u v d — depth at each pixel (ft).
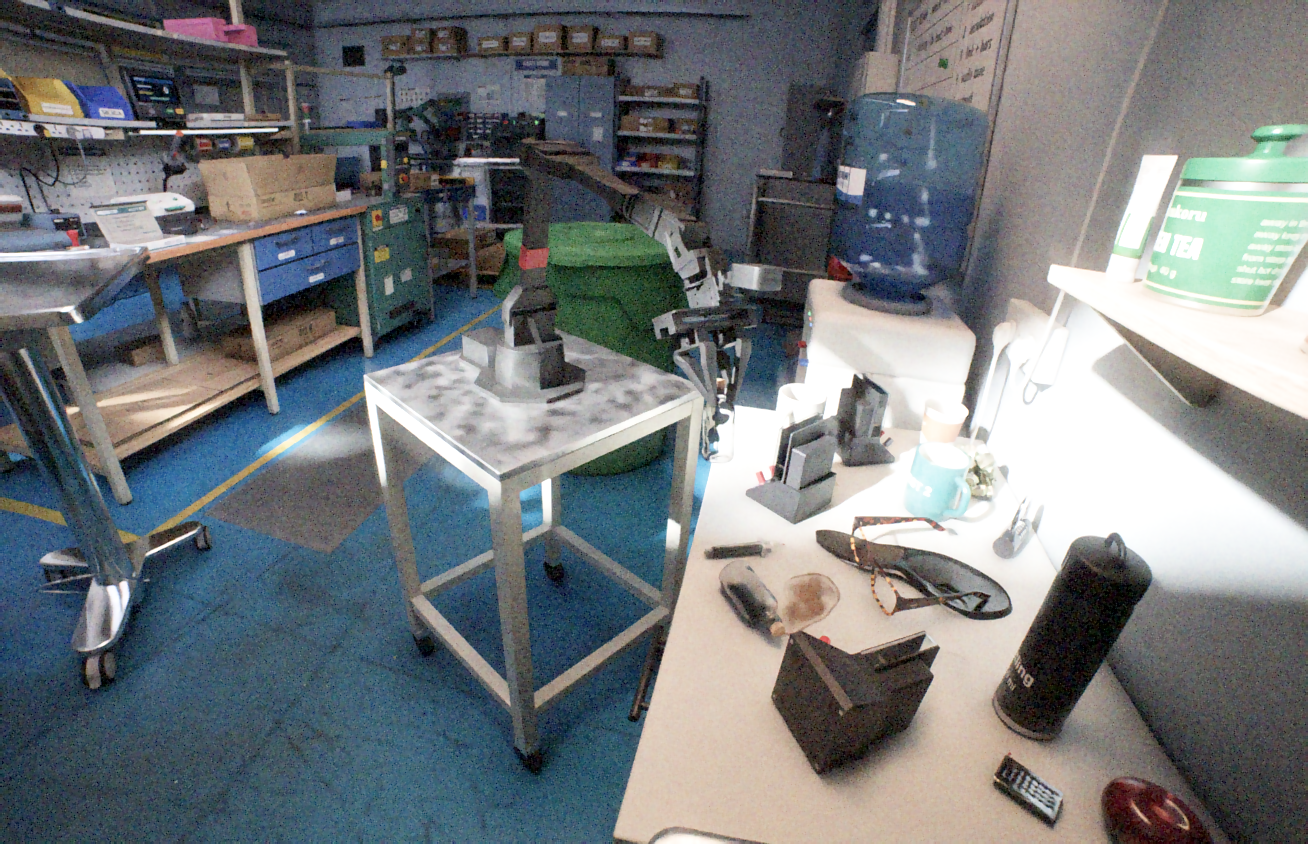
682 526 4.197
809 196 13.929
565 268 6.294
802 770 1.514
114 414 6.842
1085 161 2.491
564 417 3.334
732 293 2.274
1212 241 1.226
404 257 10.992
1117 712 1.656
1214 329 1.109
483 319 13.019
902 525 2.618
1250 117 1.591
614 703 4.443
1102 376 2.216
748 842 1.092
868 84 7.568
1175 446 1.724
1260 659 1.341
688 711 1.700
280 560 5.589
